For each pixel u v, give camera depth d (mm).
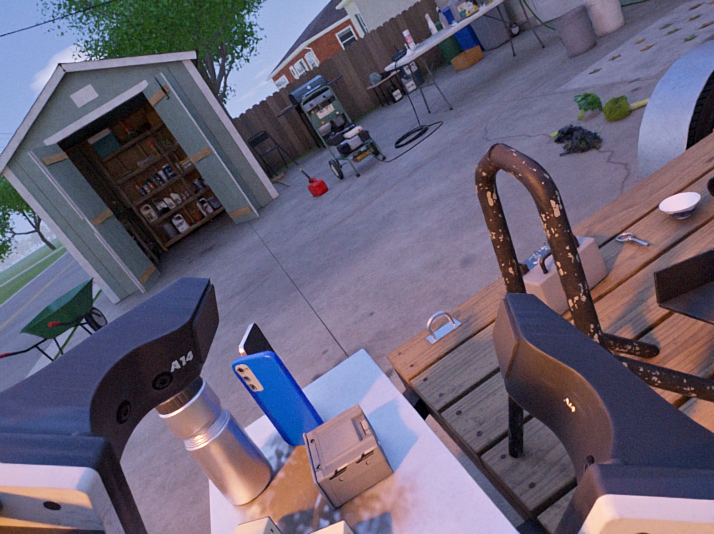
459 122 5219
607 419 116
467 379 1106
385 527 557
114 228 6511
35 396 114
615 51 4354
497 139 4040
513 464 859
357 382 830
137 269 6489
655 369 652
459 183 3640
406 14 9711
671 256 1118
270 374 695
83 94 6356
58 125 6355
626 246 1232
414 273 2789
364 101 9820
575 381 127
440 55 10057
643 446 108
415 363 1254
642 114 2956
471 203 3202
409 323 2367
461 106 5828
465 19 5929
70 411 111
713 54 1543
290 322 3141
